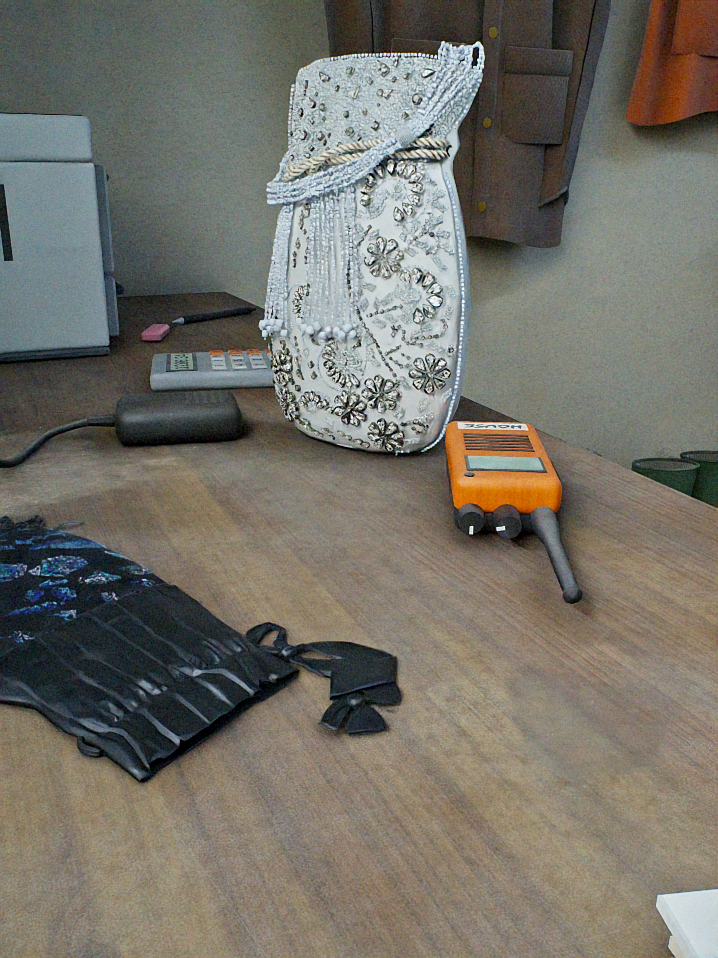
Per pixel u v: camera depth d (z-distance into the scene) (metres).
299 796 0.283
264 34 1.309
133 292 1.345
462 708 0.329
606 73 1.574
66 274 0.873
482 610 0.402
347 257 0.565
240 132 1.338
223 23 1.280
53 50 1.200
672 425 1.915
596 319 1.737
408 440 0.587
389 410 0.579
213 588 0.420
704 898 0.225
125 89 1.253
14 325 0.867
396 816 0.274
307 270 0.579
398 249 0.545
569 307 1.700
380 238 0.547
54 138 0.831
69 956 0.225
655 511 0.519
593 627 0.388
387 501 0.530
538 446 0.525
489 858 0.258
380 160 0.535
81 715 0.315
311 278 0.577
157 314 1.168
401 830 0.269
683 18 1.484
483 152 1.360
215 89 1.304
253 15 1.294
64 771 0.293
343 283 0.570
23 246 0.849
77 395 0.762
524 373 1.704
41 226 0.850
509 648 0.370
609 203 1.664
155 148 1.294
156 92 1.271
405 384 0.566
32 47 1.189
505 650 0.369
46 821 0.271
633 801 0.282
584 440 1.822
